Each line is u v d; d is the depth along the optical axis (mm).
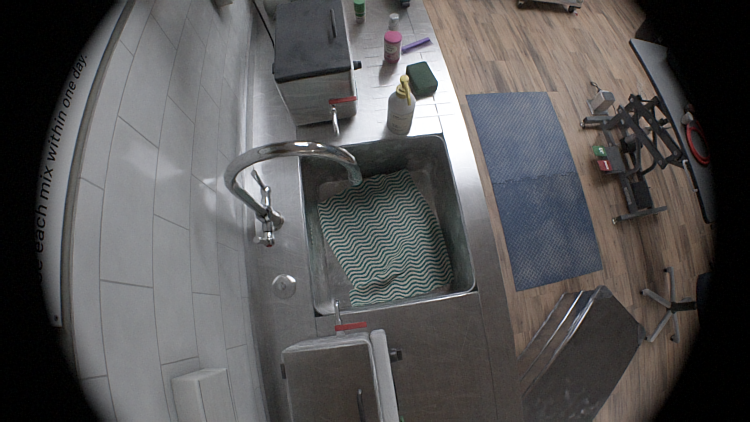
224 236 610
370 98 874
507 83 1942
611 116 1786
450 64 1976
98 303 248
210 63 598
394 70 899
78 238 233
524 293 1612
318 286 809
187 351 400
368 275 955
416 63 868
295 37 677
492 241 772
